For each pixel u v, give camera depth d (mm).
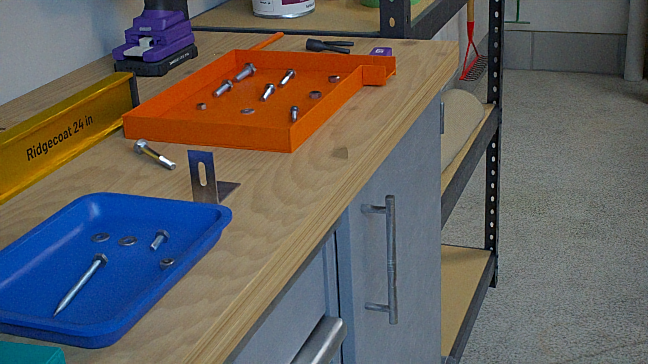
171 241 733
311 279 939
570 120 3611
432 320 1409
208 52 1307
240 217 778
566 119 3624
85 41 1275
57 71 1222
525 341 2185
